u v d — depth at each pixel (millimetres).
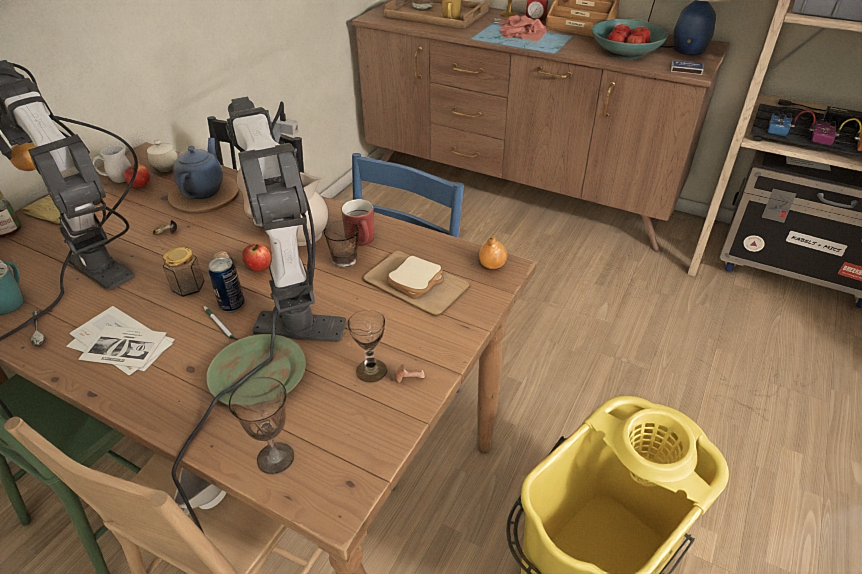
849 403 2142
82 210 1306
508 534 1564
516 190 3222
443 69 2740
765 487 1901
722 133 2757
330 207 1758
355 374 1279
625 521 1804
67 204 1237
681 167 2474
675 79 2281
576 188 2762
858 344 2355
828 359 2299
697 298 2565
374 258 1576
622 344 2370
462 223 2999
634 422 1532
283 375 1267
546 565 1449
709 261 2752
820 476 1927
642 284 2637
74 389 1257
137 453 2021
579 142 2626
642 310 2514
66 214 1283
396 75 2878
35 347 1349
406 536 1794
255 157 1048
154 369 1296
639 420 1540
